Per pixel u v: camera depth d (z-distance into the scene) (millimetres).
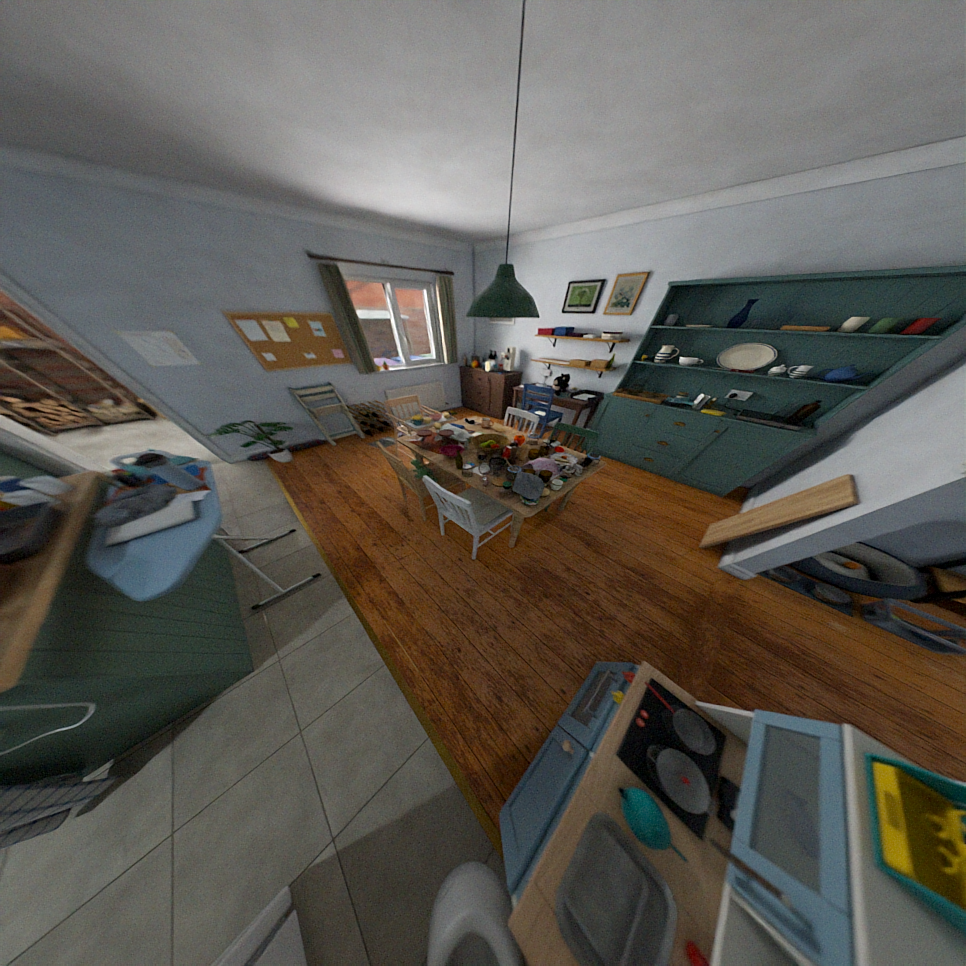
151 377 1992
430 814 842
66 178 1358
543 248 2433
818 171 1323
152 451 1267
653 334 2225
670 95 890
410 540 1849
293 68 811
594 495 2335
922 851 325
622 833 552
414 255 2592
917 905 299
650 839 508
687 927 469
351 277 2410
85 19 681
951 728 1034
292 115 1007
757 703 1094
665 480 2561
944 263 1268
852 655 1253
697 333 2023
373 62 787
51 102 960
